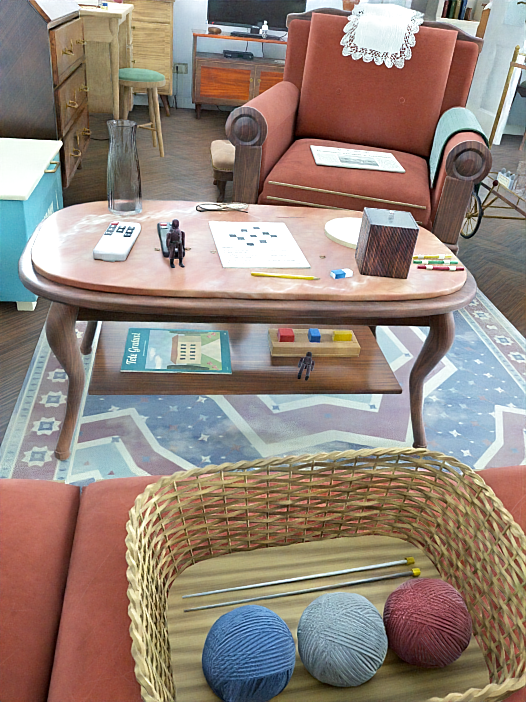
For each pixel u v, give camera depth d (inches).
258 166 75.38
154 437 54.90
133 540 19.05
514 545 20.93
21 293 70.26
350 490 24.39
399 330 76.79
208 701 19.14
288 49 91.78
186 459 52.87
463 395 65.64
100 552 24.46
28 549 24.35
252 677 17.49
